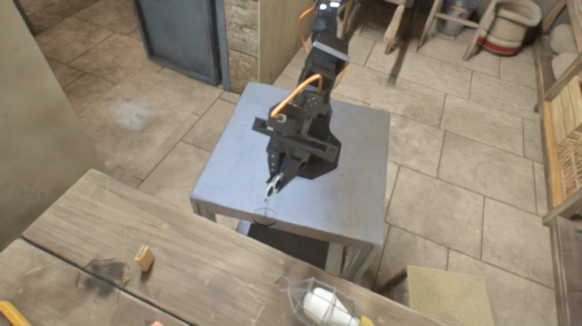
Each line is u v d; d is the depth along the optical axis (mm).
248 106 1048
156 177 1770
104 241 650
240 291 616
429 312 1121
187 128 2007
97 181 732
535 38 2922
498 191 1934
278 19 2008
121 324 564
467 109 2375
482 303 1156
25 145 805
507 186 1964
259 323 585
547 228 1806
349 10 2572
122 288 599
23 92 755
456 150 2109
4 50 689
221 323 580
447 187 1916
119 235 661
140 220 685
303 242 1347
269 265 652
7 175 790
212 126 2037
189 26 2018
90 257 628
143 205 707
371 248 832
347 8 2568
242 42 1917
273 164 574
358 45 2760
